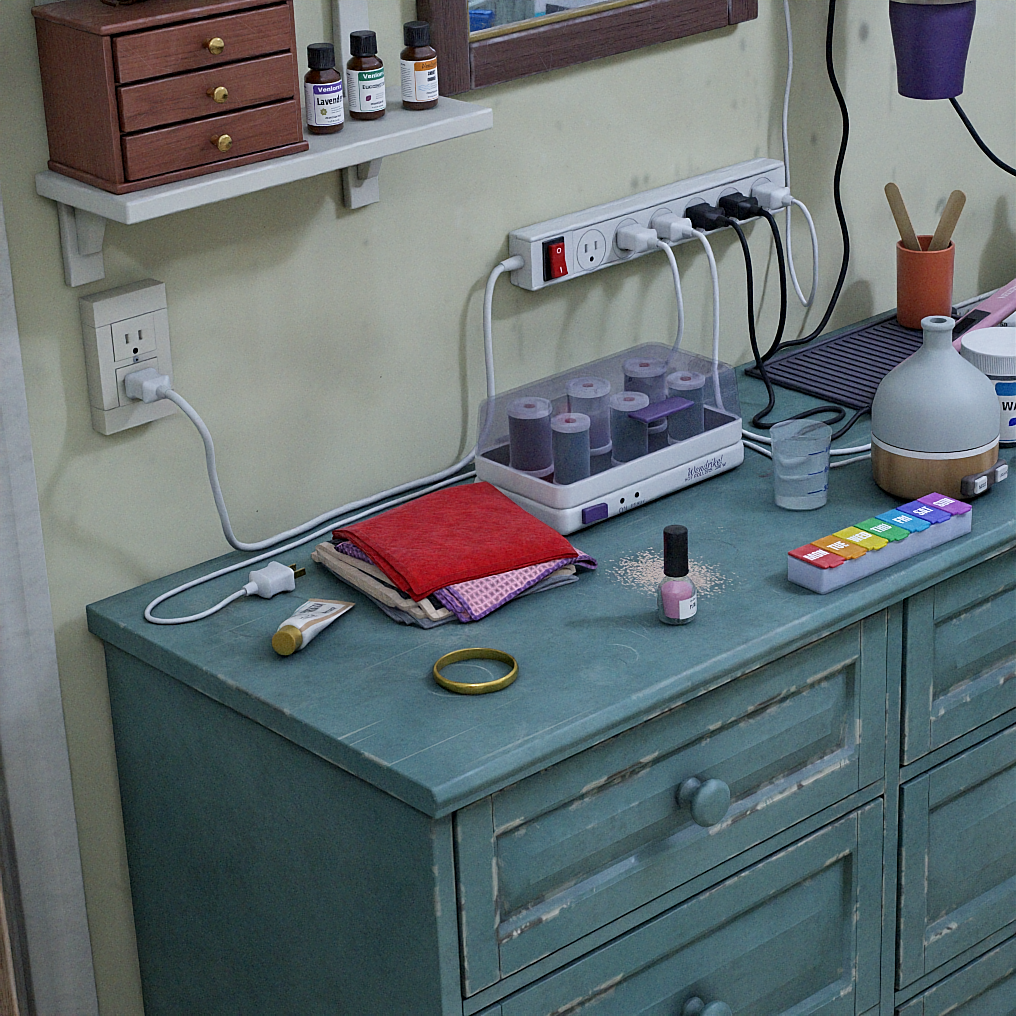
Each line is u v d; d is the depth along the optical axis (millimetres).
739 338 2647
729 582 2151
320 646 2070
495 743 1908
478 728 1931
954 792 2322
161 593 2176
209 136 1982
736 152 2569
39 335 2077
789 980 2231
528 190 2394
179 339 2172
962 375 2258
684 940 2116
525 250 2376
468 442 2429
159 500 2203
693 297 2584
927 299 2674
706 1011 2117
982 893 2413
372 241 2285
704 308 2599
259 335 2228
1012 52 2823
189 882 2187
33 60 2006
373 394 2333
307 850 2026
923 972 2367
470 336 2394
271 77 2002
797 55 2591
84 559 2167
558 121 2396
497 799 1919
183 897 2202
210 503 2241
